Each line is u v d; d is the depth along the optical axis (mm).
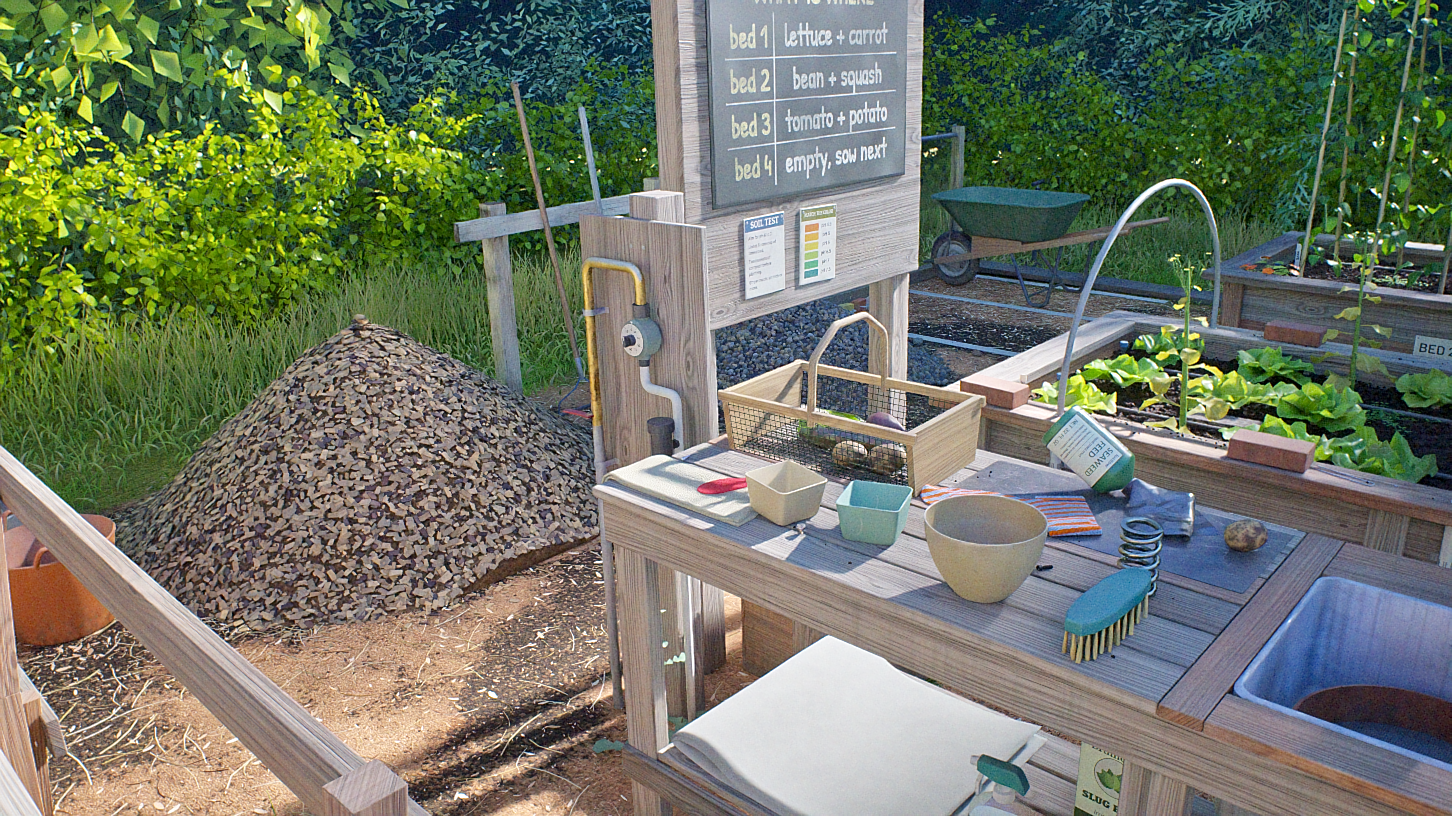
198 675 919
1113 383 3685
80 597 3200
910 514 1887
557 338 6299
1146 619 1517
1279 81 8689
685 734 2147
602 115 9105
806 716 2220
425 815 689
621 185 9720
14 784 1152
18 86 6129
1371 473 2723
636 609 2103
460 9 10919
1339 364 3666
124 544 3820
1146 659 1419
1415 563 1636
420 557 3481
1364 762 1193
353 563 3428
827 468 2070
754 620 2891
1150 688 1355
